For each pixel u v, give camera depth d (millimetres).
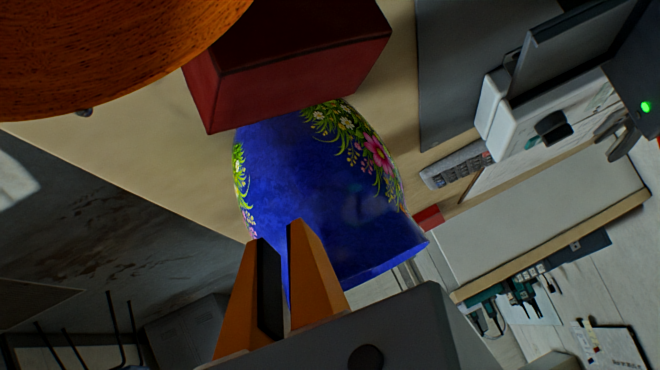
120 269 3103
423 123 558
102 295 3400
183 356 4624
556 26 287
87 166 346
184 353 4629
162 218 2698
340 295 155
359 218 333
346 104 371
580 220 1339
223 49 224
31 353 3349
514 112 492
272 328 154
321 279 148
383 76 426
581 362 2814
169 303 4397
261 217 344
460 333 100
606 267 1869
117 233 2607
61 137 303
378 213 338
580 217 1340
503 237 1355
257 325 152
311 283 149
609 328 2028
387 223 338
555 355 3216
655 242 1414
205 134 383
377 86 438
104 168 359
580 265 2147
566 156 1217
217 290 4733
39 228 2172
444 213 1144
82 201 2144
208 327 4652
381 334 99
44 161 1758
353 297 5007
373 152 351
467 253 1358
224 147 415
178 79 309
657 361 1739
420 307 99
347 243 322
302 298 146
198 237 3212
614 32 343
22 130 279
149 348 5009
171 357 4634
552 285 2636
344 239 324
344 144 342
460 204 1134
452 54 436
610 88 530
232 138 407
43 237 2264
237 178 362
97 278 3063
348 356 100
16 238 2151
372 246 326
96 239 2554
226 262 4010
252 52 227
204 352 4610
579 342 2565
